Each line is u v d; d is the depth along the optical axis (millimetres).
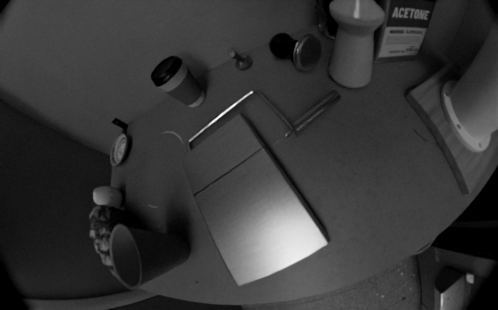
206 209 196
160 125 345
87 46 190
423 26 113
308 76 249
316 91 233
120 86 308
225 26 274
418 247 96
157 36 247
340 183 173
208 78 343
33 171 192
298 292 134
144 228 251
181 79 247
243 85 293
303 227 148
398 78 184
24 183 150
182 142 294
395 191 139
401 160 148
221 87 313
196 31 267
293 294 134
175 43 275
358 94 204
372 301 485
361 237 137
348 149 184
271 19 279
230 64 335
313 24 300
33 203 161
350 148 183
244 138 217
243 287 157
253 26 287
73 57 187
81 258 235
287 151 214
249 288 155
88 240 294
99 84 275
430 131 138
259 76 288
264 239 157
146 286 196
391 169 151
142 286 198
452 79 119
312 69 252
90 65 226
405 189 134
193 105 309
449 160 108
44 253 126
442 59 148
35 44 99
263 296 144
